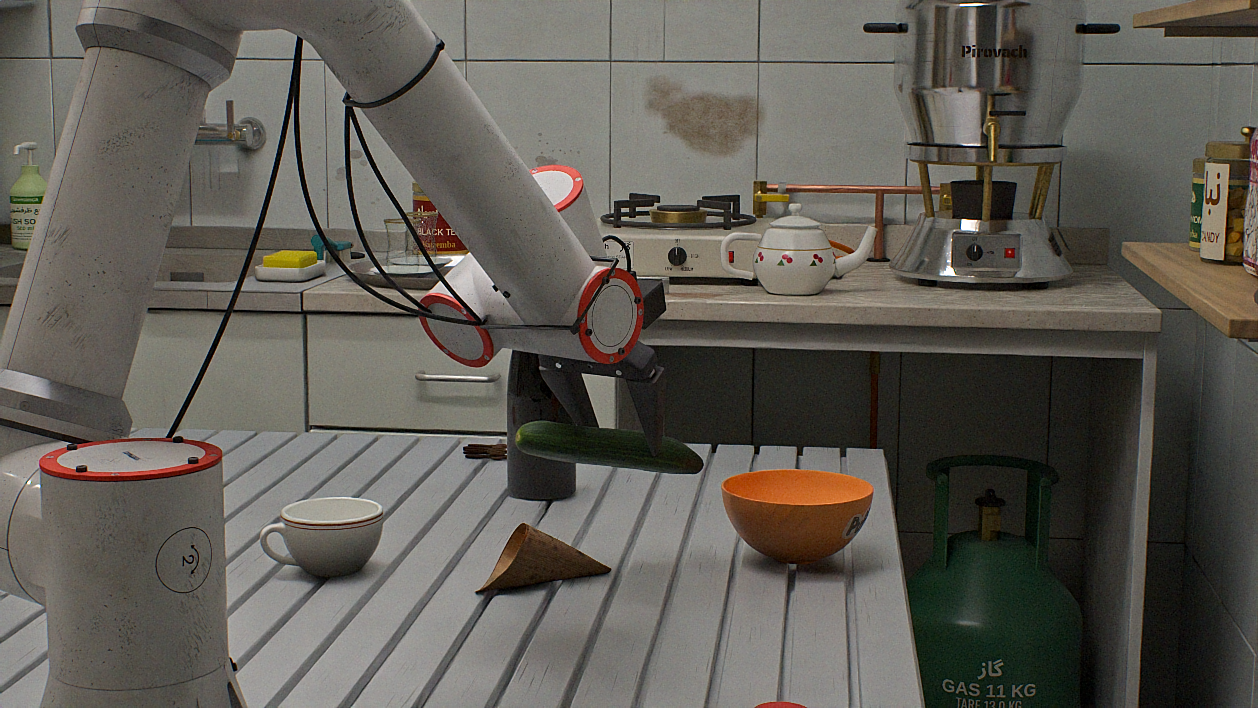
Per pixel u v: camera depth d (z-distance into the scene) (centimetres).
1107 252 293.3
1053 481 271.2
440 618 159.6
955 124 257.1
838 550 176.6
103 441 120.6
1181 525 300.9
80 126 125.6
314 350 255.7
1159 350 296.9
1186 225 293.0
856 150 298.6
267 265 267.6
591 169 305.4
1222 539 268.9
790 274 248.5
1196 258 208.9
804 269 248.2
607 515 196.7
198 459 114.3
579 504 201.6
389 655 153.2
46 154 318.7
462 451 229.0
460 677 144.3
